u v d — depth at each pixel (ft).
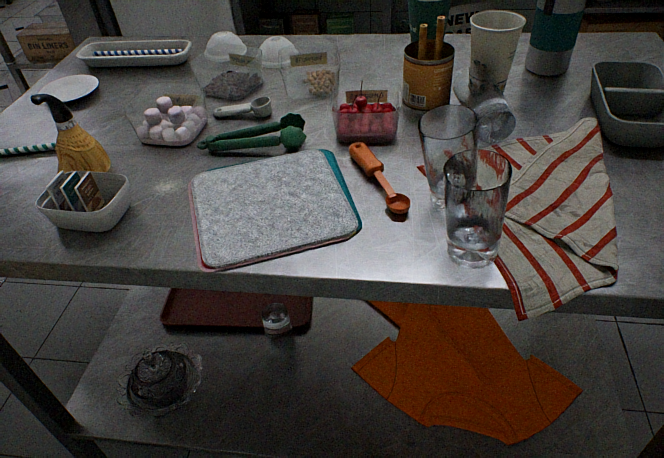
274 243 2.232
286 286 2.171
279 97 3.240
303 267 2.155
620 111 2.805
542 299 1.968
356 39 3.815
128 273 2.253
